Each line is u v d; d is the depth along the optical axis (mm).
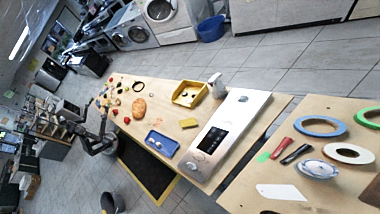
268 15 1280
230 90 857
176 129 1007
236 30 1564
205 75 1721
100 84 3983
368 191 426
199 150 807
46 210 3165
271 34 1389
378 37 926
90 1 6784
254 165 626
